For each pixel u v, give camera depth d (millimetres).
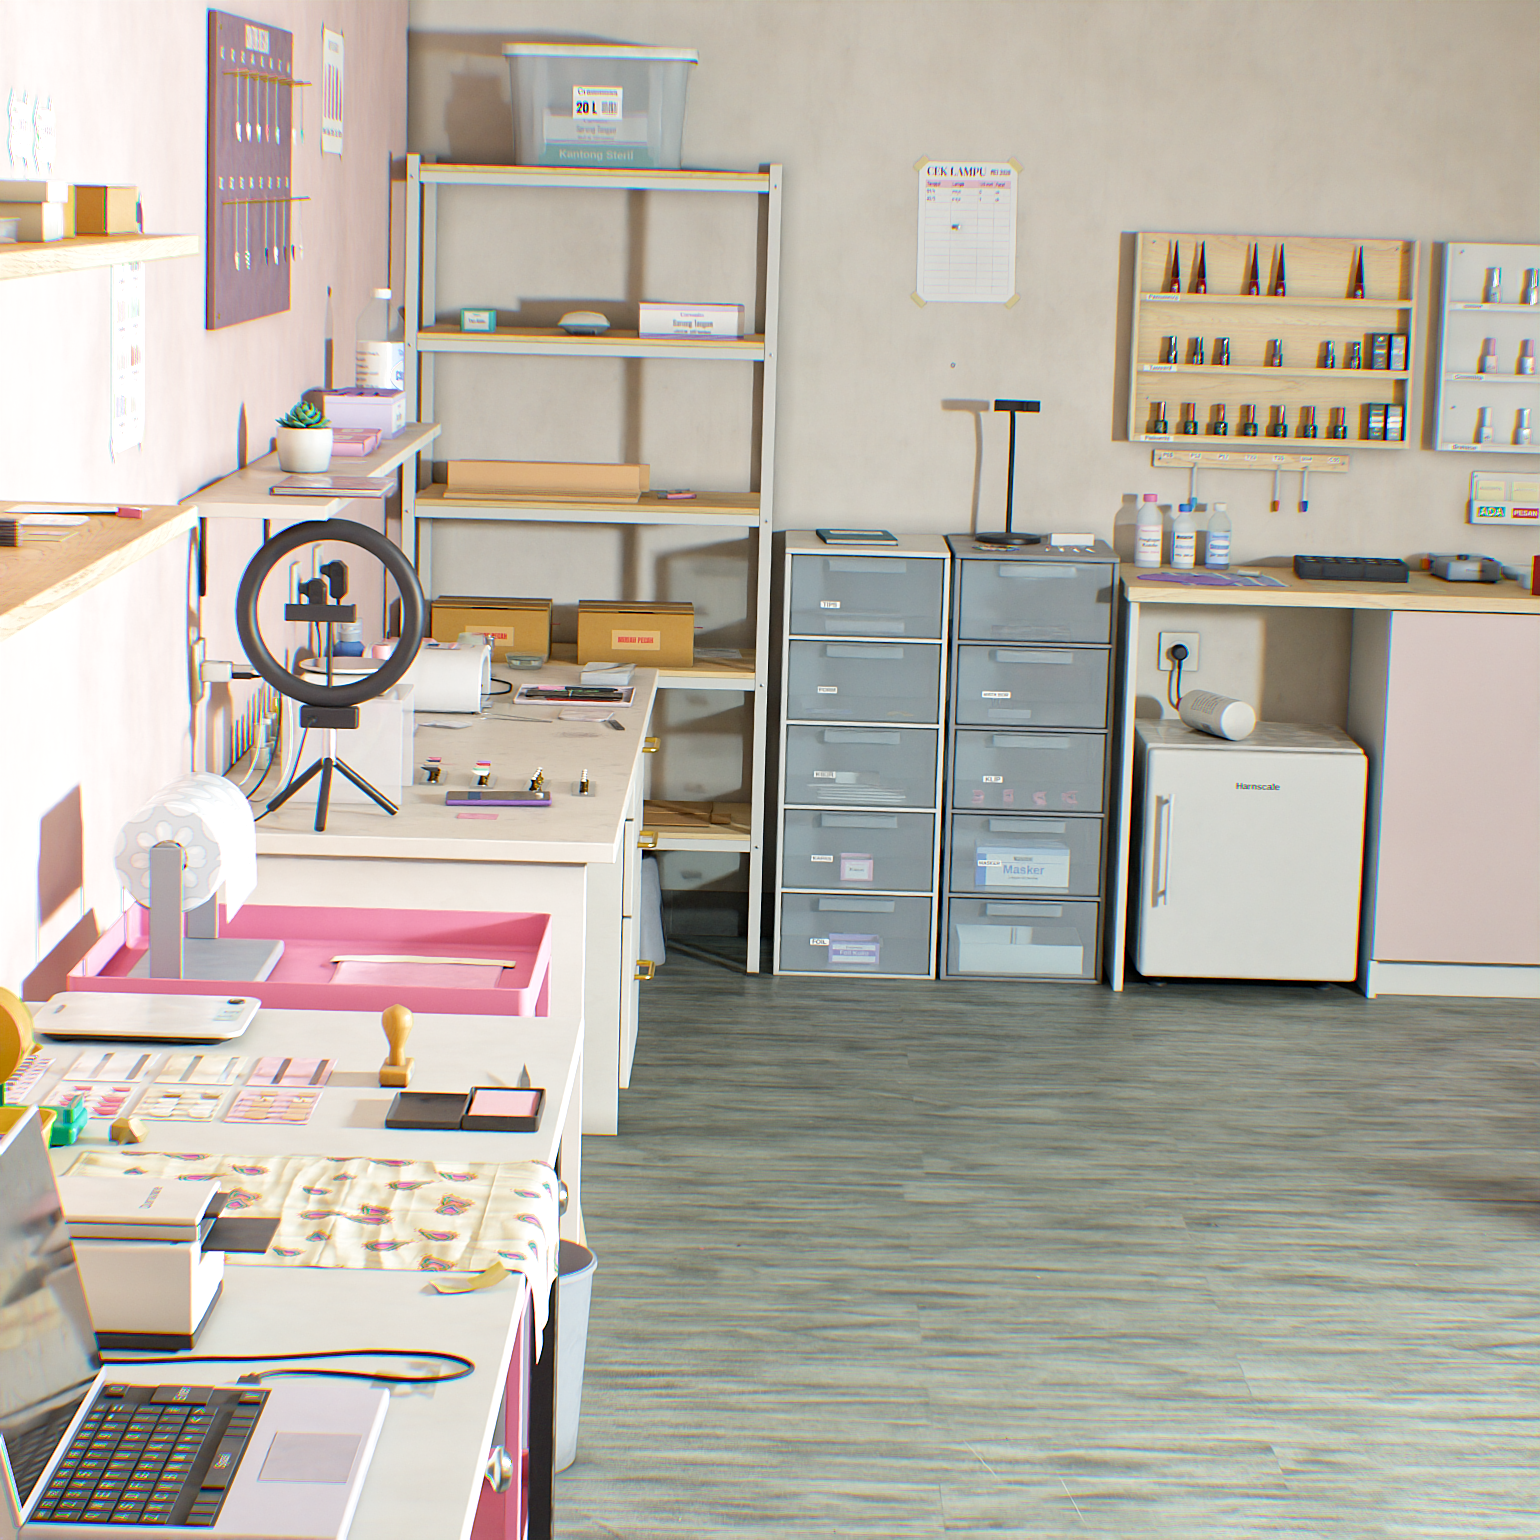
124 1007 3839
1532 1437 4973
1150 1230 5916
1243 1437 4942
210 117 5087
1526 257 7876
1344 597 7508
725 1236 5814
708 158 7858
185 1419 2586
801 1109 6623
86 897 4352
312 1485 2466
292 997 3973
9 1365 2418
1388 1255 5813
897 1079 6865
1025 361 7924
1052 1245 5817
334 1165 3319
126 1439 2537
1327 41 7816
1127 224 7878
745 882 8105
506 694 6346
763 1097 6702
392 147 7548
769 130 7848
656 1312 5415
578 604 8009
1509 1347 5362
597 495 7651
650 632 7660
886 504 7973
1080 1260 5739
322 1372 2743
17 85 3819
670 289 7902
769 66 7827
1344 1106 6757
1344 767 7566
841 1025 7291
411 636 5014
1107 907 7864
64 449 4136
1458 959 7647
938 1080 6867
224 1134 3418
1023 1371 5193
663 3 7807
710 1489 4689
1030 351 7921
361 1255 3048
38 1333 2507
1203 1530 4593
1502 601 7509
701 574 7998
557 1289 3935
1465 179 7861
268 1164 3316
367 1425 2587
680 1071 6878
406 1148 3388
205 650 5166
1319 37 7815
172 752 4958
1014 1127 6540
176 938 4044
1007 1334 5359
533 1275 3039
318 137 6332
